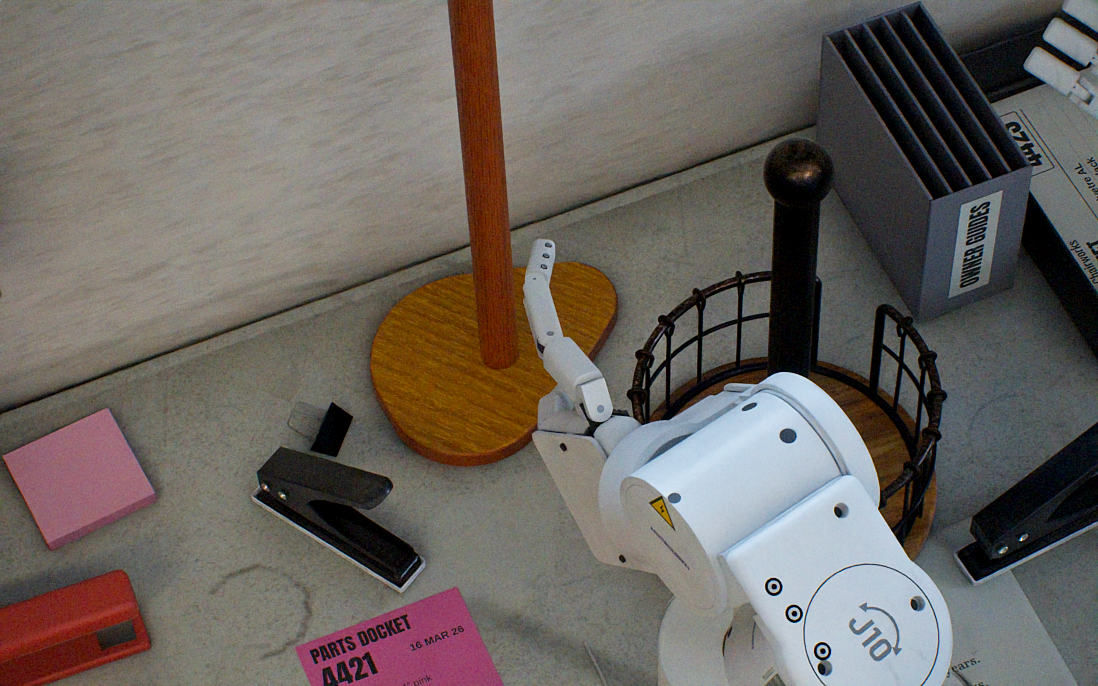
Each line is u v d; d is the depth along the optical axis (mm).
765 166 1498
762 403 1285
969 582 1727
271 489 1744
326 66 1703
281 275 1847
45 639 1668
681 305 1715
